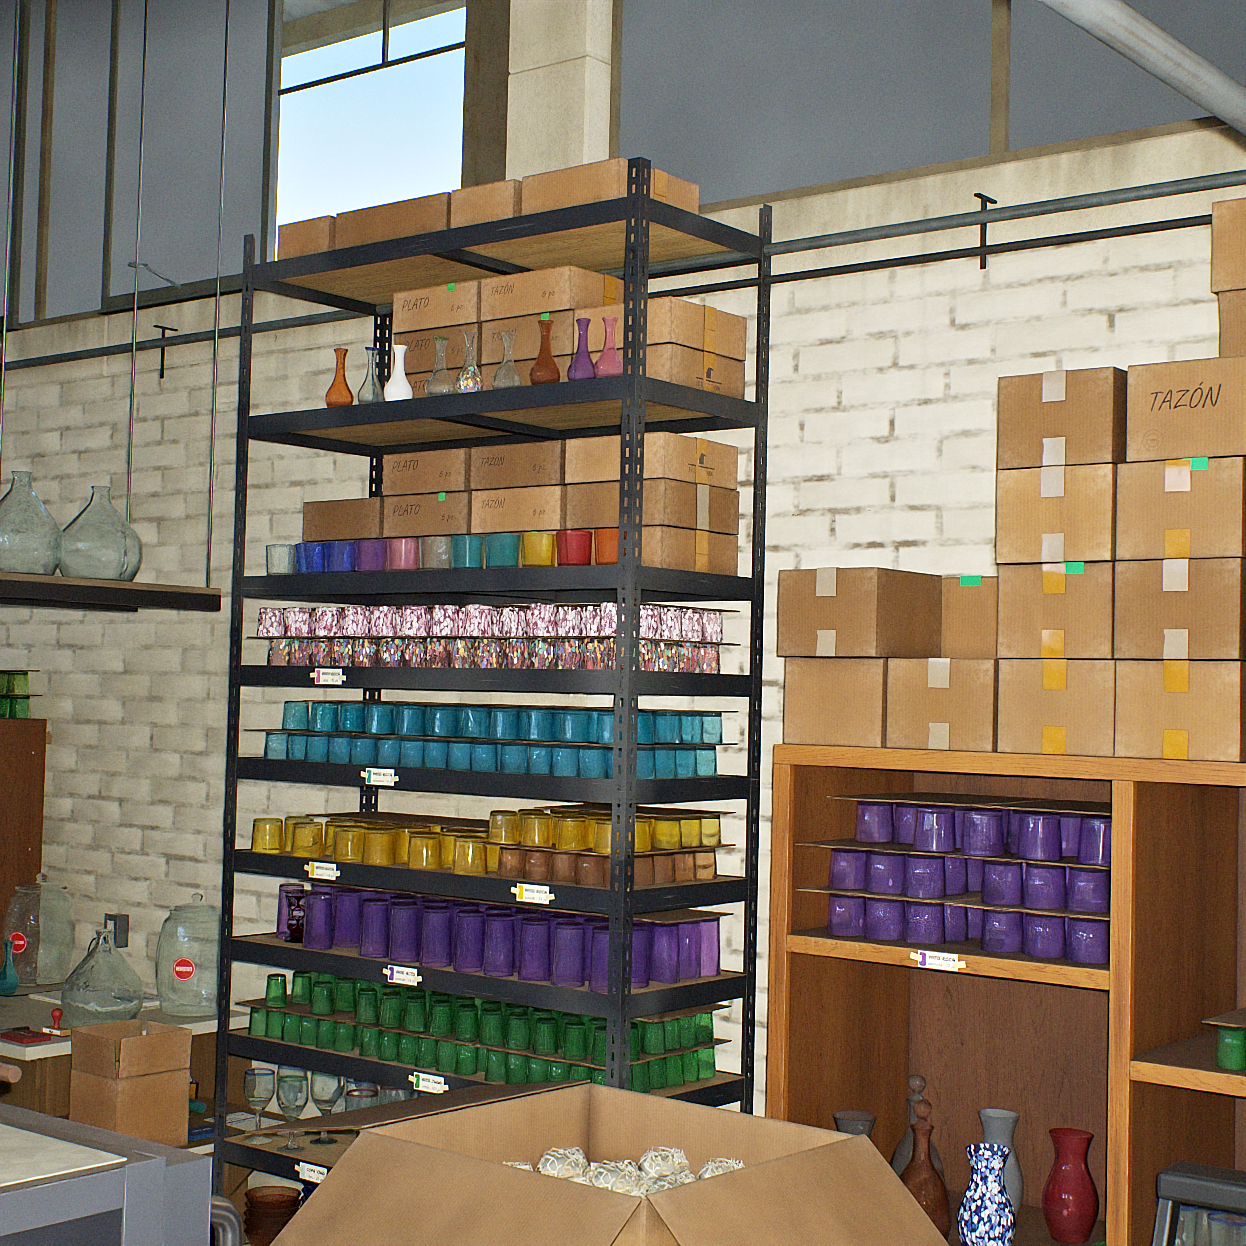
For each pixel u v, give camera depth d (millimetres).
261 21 6241
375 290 5463
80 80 6902
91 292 6800
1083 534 3684
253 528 6098
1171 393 3598
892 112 4783
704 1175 3724
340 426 5008
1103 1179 4201
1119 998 3605
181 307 6368
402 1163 3575
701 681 4594
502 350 4917
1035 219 4442
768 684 4853
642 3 5298
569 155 5277
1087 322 4354
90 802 6551
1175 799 3795
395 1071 4771
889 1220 3572
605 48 5311
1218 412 3540
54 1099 5685
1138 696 3621
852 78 4860
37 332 6867
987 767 3799
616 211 4463
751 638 4814
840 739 4021
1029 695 3754
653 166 5246
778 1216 3400
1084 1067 4241
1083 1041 4245
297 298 6013
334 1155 5032
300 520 5960
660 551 4575
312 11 7931
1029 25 4557
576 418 4999
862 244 4731
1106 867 3659
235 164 6287
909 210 4652
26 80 7061
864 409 4714
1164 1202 3155
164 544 6380
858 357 4728
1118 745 3637
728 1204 3347
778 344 4883
